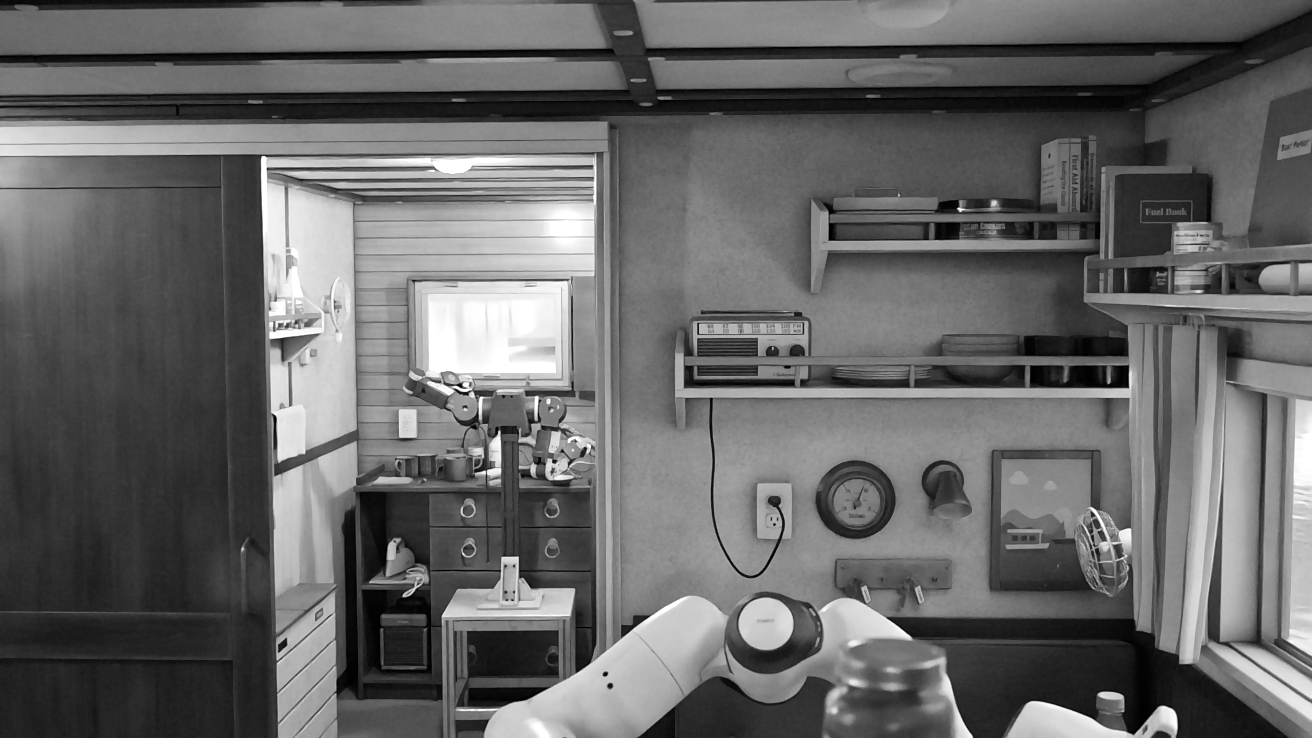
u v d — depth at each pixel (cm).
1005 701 260.1
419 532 543.0
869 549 270.6
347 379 527.9
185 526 272.1
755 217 267.3
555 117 267.7
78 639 273.7
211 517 271.7
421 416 541.0
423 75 230.1
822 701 262.3
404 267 537.4
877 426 268.9
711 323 251.8
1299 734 194.8
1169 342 215.0
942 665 76.2
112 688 274.9
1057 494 267.6
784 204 266.9
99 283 269.6
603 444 270.2
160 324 269.6
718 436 270.4
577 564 498.3
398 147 263.6
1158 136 255.1
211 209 267.7
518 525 468.3
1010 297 266.2
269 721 273.1
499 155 268.8
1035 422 267.6
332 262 506.8
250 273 267.4
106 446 271.7
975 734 260.4
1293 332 196.6
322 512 493.3
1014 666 261.0
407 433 538.4
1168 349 215.3
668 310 269.2
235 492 270.4
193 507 271.7
